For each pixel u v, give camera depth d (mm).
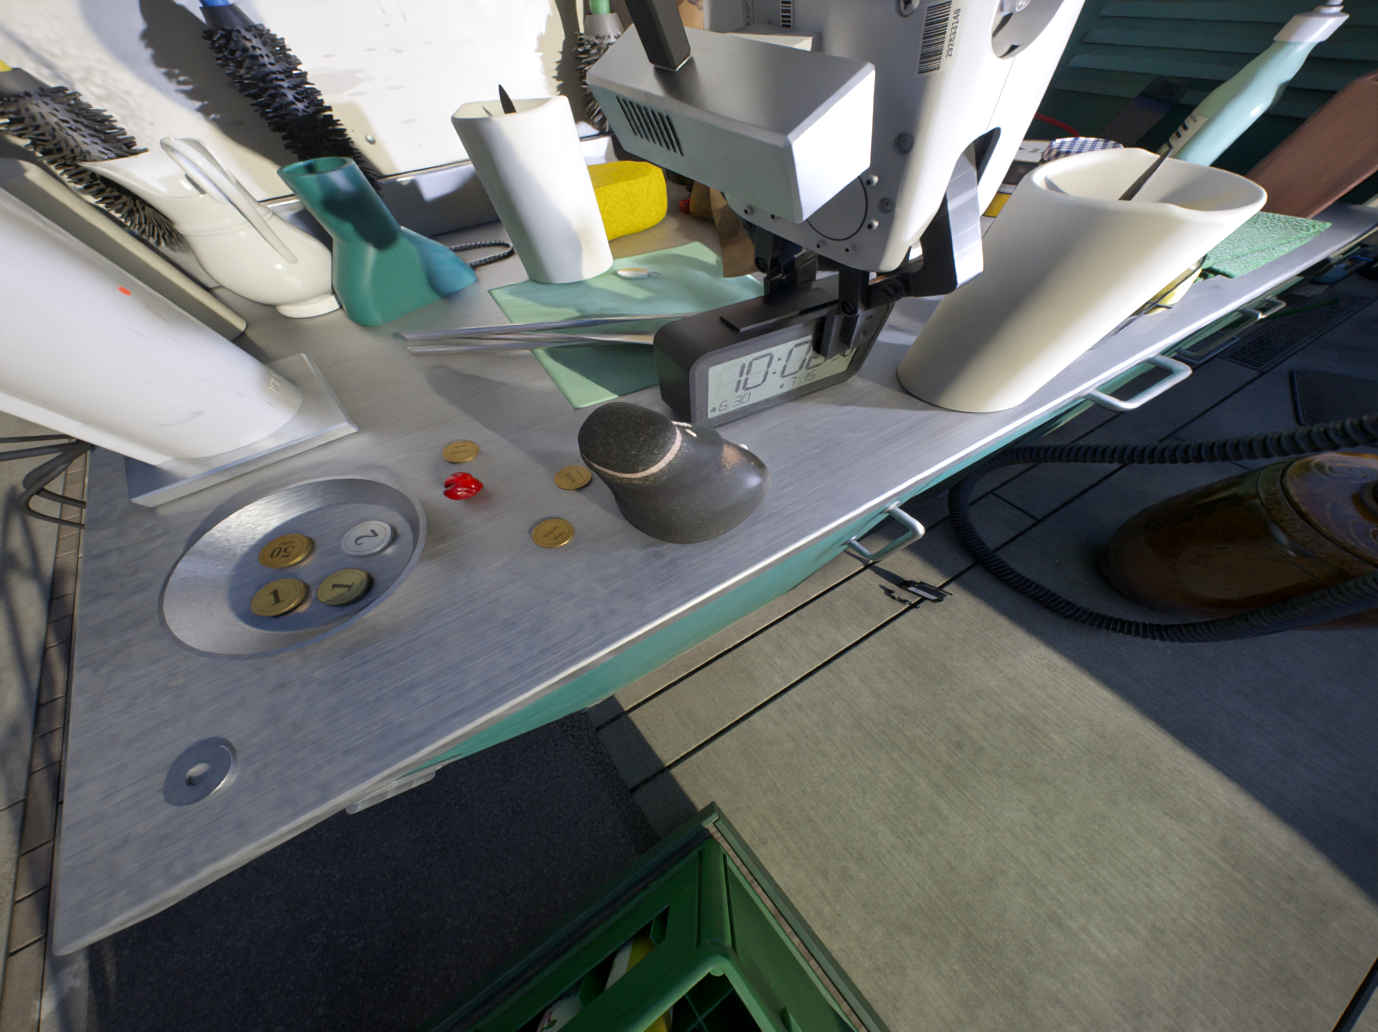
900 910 693
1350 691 857
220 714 164
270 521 213
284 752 155
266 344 325
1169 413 1348
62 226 242
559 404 267
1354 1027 603
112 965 693
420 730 158
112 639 185
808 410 254
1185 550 788
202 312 308
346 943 697
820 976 504
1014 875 713
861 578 1050
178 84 293
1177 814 752
